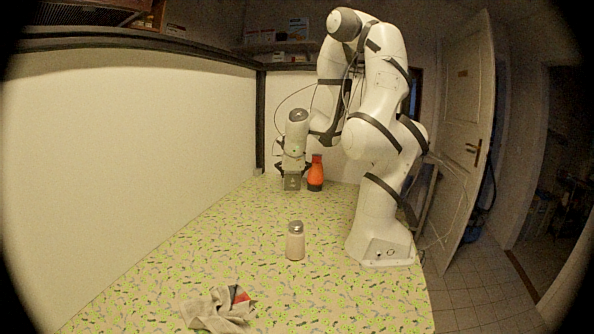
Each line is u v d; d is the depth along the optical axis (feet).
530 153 3.802
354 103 3.211
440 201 5.311
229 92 2.715
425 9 4.916
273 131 3.712
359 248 1.769
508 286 3.054
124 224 1.343
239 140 3.179
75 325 0.521
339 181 3.650
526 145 4.029
